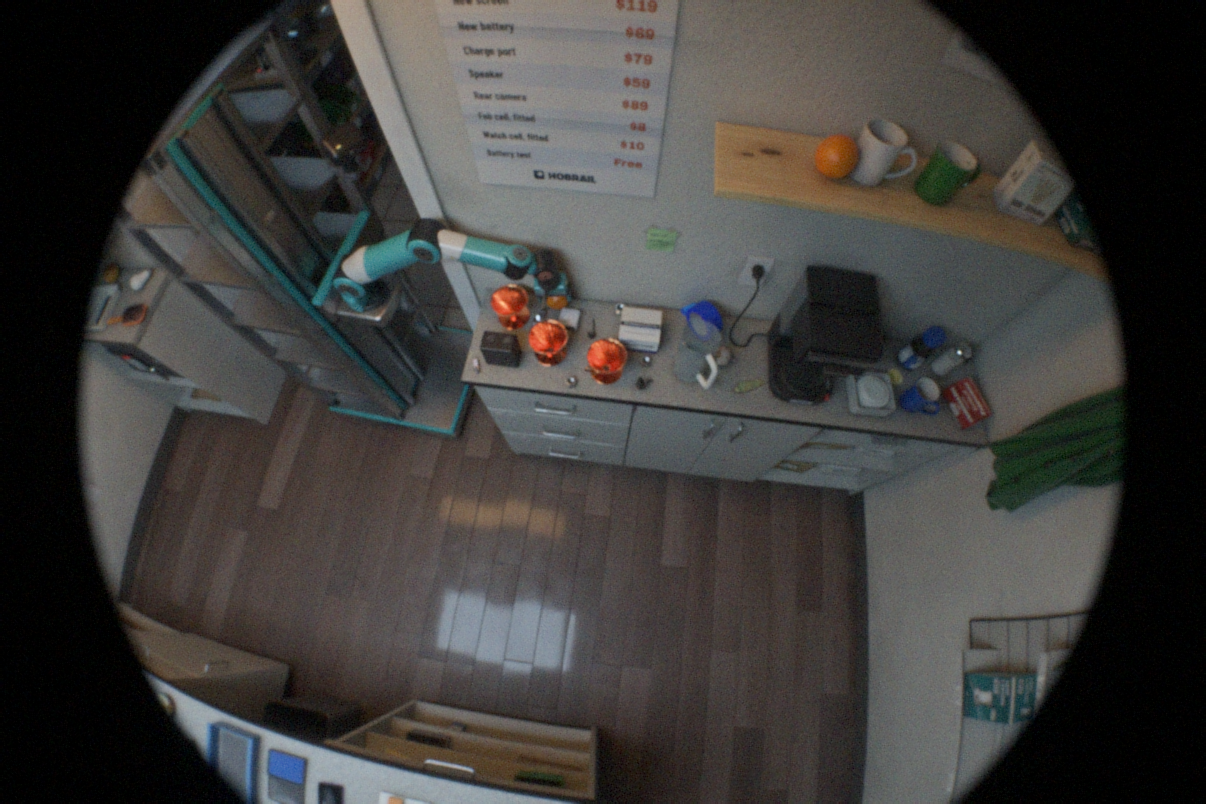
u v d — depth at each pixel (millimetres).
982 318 1289
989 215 800
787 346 1369
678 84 818
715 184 808
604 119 904
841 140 752
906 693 1514
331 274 1373
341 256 1400
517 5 709
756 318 1480
